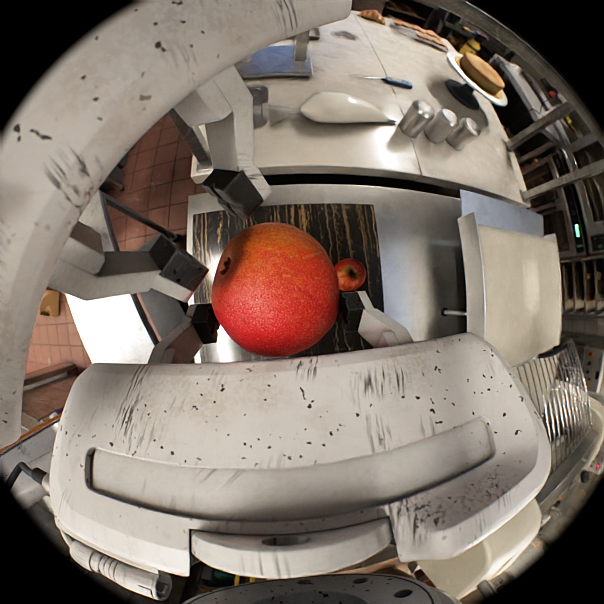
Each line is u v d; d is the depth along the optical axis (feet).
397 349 0.256
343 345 1.481
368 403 0.204
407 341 0.294
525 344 1.167
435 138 1.462
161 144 4.036
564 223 2.735
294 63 1.328
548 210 3.044
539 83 1.876
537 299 1.173
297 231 0.333
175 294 0.208
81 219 1.695
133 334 1.806
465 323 1.578
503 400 0.179
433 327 1.549
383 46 1.467
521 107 3.561
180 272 0.201
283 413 0.199
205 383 0.220
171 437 0.171
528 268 1.154
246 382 0.224
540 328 1.186
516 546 0.307
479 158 1.578
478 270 1.131
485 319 1.101
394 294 1.514
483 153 1.585
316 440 0.178
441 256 1.543
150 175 4.051
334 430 0.185
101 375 0.212
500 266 1.120
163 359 0.270
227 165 0.196
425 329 1.543
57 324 3.874
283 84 1.400
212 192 0.216
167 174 4.094
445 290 1.552
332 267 0.354
